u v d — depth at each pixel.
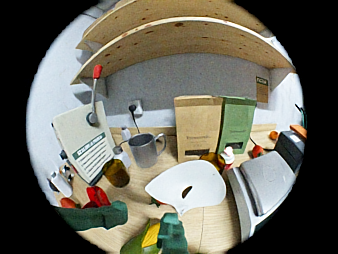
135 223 0.103
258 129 0.378
